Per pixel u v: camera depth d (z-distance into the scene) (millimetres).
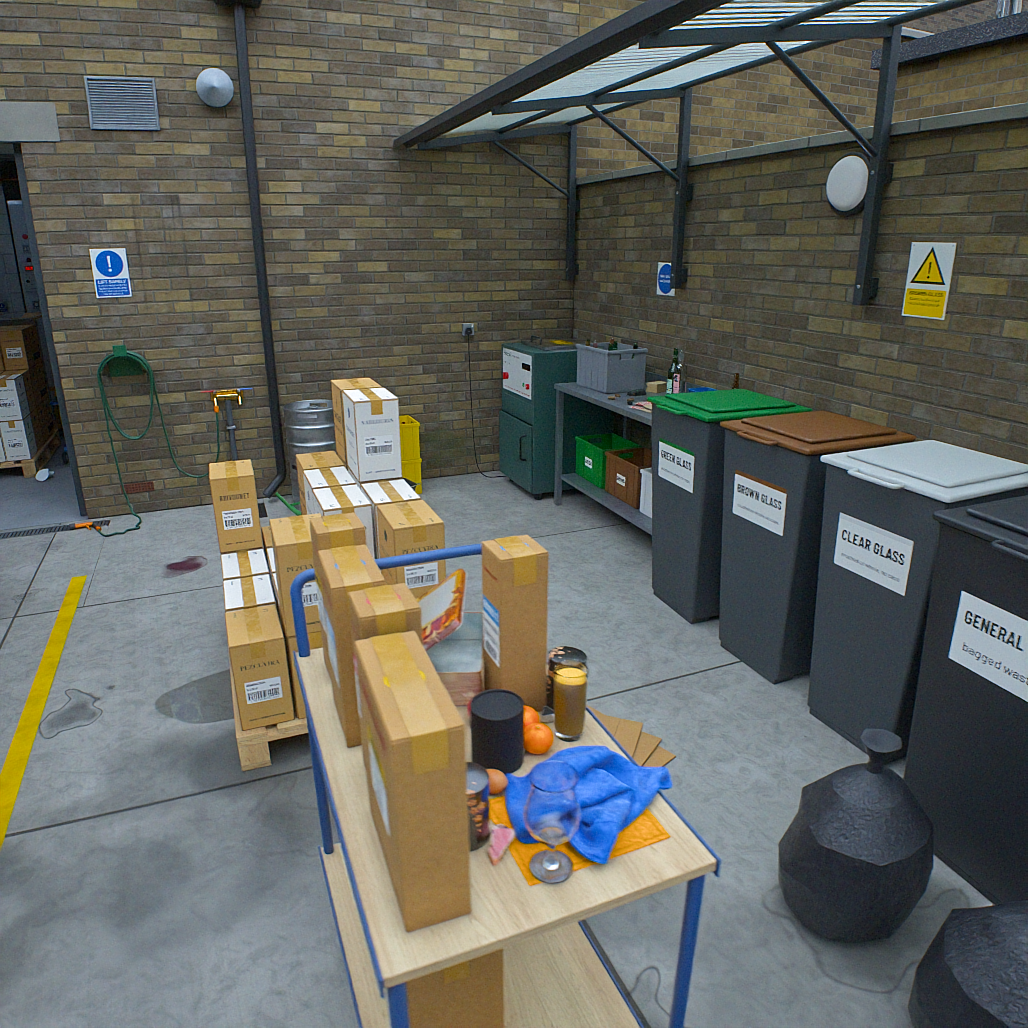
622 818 1174
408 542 2533
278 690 2520
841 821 1783
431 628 1526
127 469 4953
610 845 1130
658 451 3563
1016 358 2628
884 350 3174
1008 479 2268
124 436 4774
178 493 5130
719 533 3379
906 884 1771
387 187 5026
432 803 958
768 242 3746
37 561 4261
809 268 3516
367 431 2947
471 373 5688
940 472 2276
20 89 4061
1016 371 2634
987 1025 1357
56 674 3103
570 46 2576
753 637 3104
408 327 5390
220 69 4423
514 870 1127
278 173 4739
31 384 6180
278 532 2467
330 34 4592
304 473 3127
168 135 4431
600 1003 1532
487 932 1019
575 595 3853
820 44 3102
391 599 1216
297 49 4548
